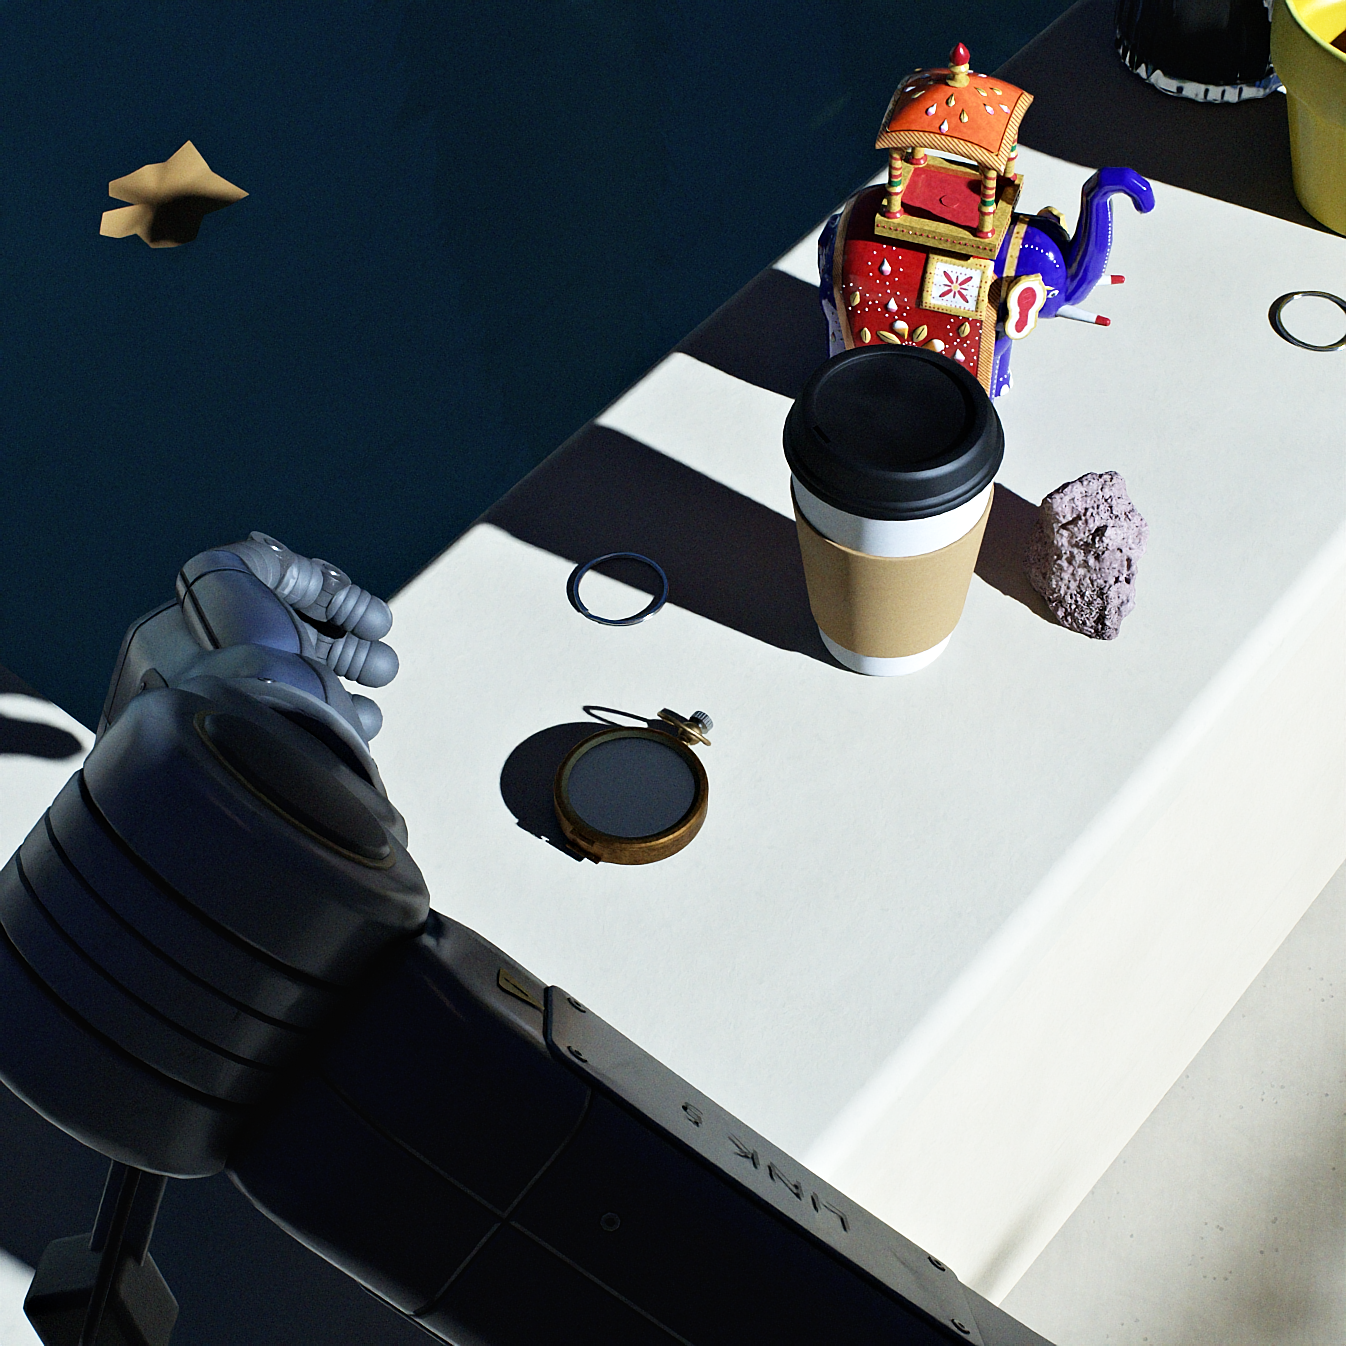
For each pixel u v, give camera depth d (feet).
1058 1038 3.219
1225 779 3.237
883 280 2.641
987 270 2.606
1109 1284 3.952
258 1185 1.354
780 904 2.428
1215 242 3.013
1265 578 2.673
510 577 2.701
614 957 2.395
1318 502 2.740
